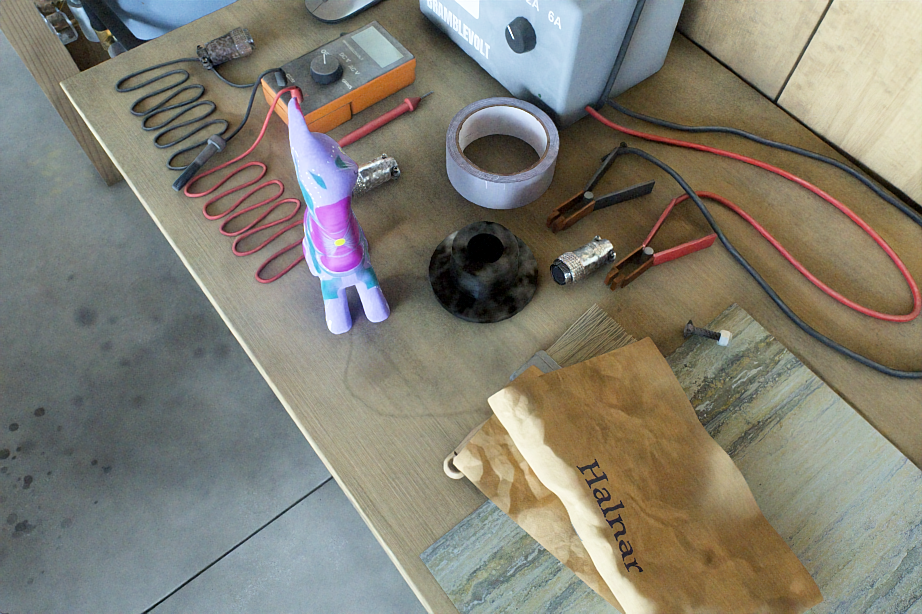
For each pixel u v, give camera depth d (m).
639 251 0.643
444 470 0.549
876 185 0.692
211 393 1.537
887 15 0.611
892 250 0.655
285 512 1.417
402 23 0.803
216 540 1.388
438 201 0.682
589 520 0.502
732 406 0.583
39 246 1.714
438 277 0.630
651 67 0.738
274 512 1.416
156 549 1.379
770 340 0.613
